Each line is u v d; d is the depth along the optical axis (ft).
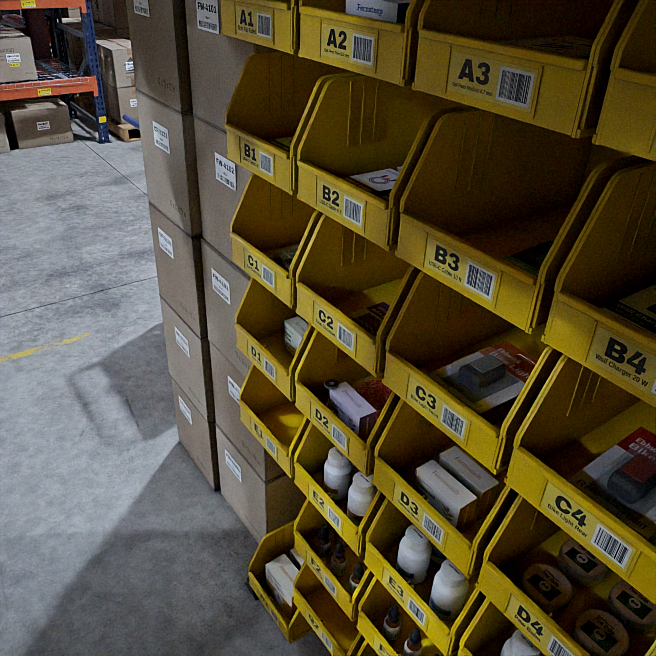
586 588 2.798
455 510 2.937
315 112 2.941
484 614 2.997
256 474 5.942
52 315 10.158
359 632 4.261
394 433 3.194
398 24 2.198
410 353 2.956
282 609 5.531
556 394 2.310
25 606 5.803
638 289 2.313
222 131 4.500
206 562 6.303
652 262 2.277
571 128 1.778
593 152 3.048
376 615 4.083
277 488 5.981
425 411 2.747
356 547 3.702
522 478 2.359
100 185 15.289
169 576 6.148
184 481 7.220
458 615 3.352
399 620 3.925
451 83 2.095
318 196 2.963
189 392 6.756
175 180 5.372
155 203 5.962
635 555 2.017
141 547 6.424
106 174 15.977
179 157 5.149
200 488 7.139
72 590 5.969
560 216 3.011
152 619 5.752
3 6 15.276
